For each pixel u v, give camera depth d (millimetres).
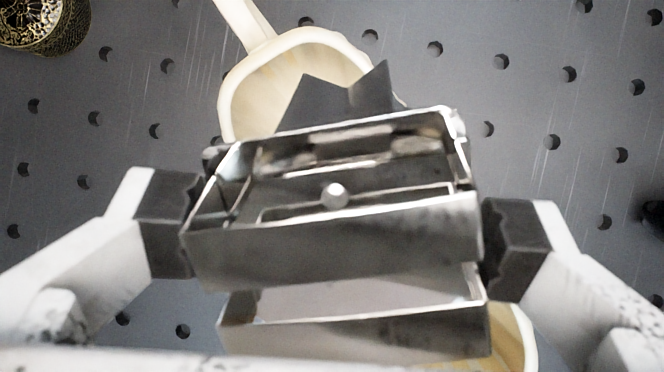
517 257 95
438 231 81
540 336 372
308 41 243
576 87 361
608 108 360
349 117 129
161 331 390
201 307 387
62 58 382
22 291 74
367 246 83
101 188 386
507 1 360
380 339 92
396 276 115
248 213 110
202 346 388
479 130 378
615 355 77
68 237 84
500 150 366
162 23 376
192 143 380
